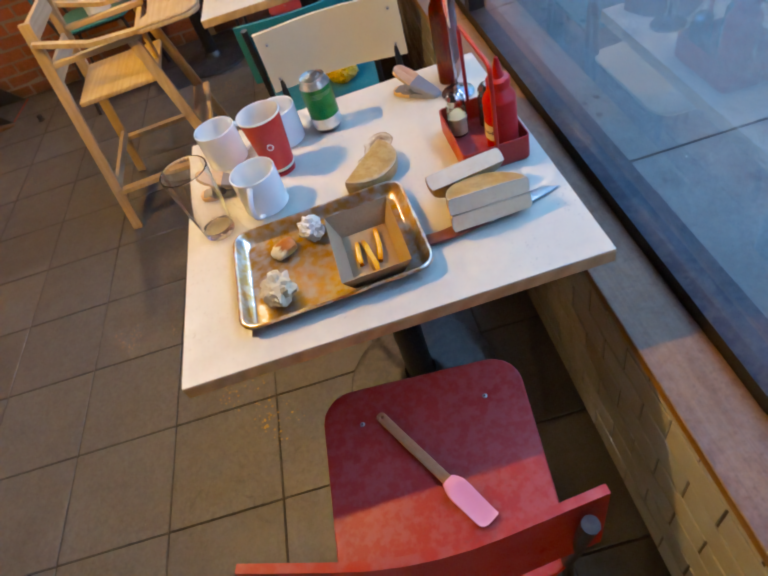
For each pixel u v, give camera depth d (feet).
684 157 6.414
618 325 3.108
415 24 7.456
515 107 3.113
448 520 2.991
